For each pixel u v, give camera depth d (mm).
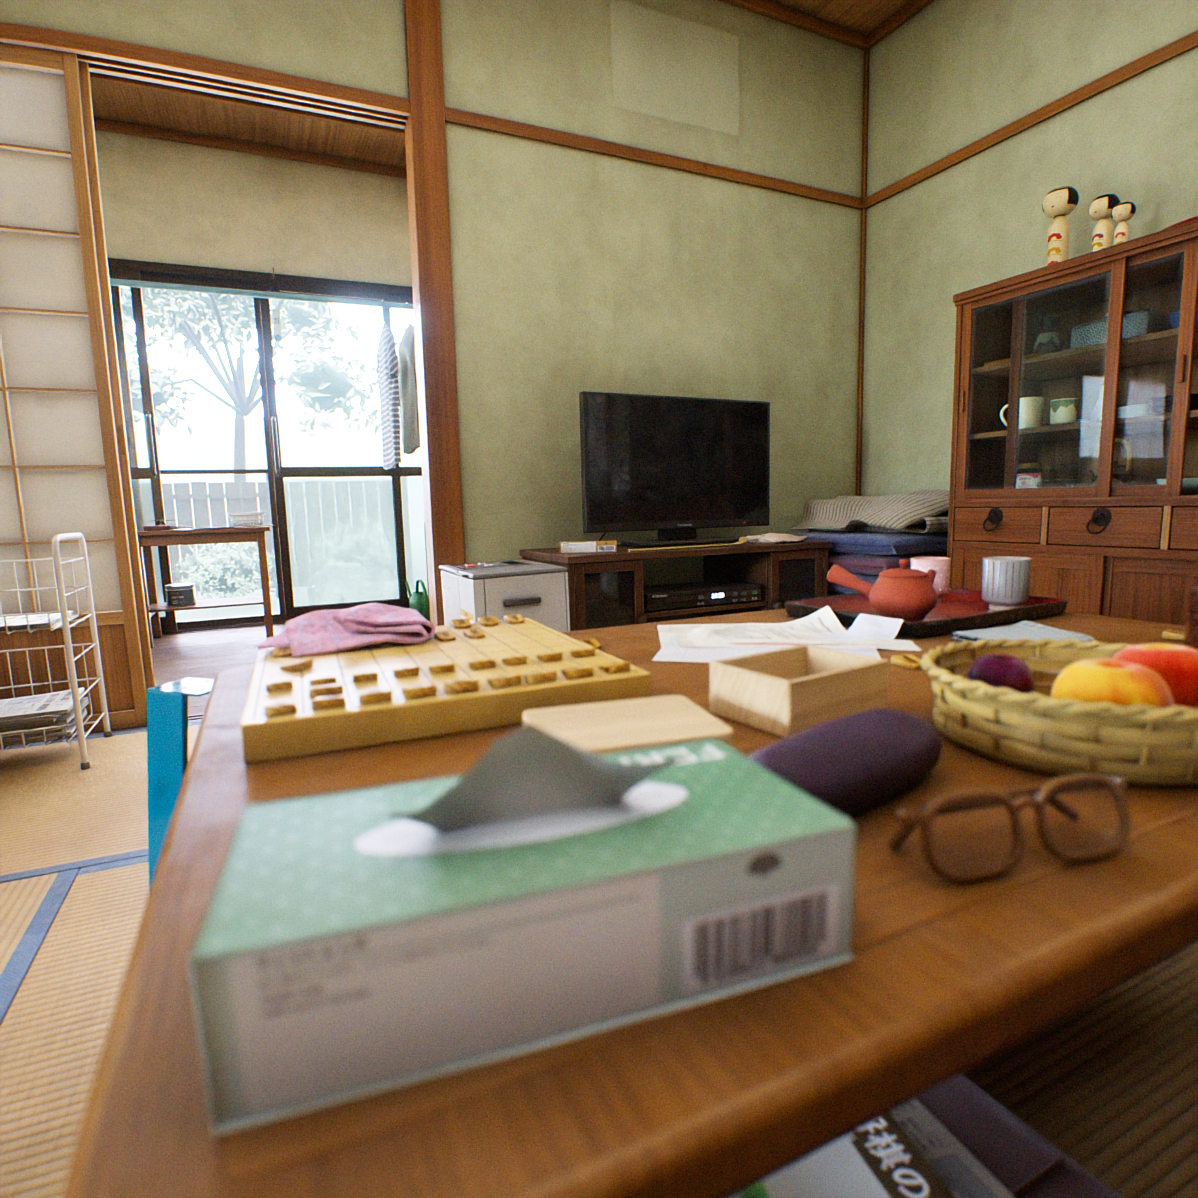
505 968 247
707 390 2874
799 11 2817
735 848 277
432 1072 243
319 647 816
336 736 580
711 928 275
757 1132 227
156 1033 266
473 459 2496
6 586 1987
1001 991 282
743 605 2508
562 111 2477
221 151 3681
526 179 2453
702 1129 222
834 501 2856
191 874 385
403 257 4142
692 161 2706
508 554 2595
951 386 2797
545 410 2588
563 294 2563
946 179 2730
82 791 1654
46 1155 696
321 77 2142
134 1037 263
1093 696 480
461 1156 213
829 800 409
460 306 2410
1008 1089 758
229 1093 221
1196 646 825
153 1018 274
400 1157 213
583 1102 232
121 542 2073
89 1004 922
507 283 2470
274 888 253
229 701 745
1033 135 2413
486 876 259
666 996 273
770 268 2934
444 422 2420
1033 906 336
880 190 3003
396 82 2235
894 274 2994
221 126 3542
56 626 1784
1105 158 2216
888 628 995
